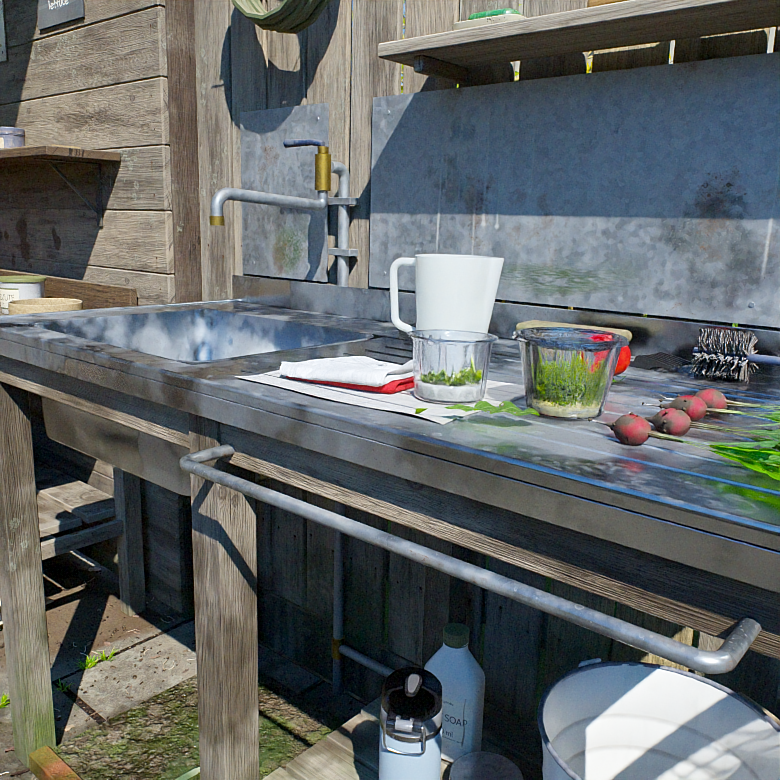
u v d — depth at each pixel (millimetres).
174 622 2008
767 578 484
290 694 1671
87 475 2224
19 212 2259
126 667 1803
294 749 1498
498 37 1070
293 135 1573
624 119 1117
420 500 701
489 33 1077
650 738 1001
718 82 1026
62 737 1554
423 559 606
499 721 1269
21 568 1386
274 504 723
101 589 2173
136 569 2018
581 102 1156
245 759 1014
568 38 1057
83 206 2009
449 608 1358
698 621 544
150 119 1755
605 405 818
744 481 581
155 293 1848
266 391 830
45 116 2072
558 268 1223
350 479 759
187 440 940
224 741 980
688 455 642
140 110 1776
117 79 1819
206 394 858
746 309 1045
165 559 2004
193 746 1498
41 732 1470
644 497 530
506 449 639
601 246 1169
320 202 1430
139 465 1114
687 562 517
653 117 1089
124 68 1793
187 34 1739
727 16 928
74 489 2125
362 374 832
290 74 1564
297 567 1789
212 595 946
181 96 1752
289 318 1452
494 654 1437
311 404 777
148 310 1513
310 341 1379
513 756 1187
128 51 1772
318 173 1421
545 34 1039
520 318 1246
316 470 790
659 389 908
